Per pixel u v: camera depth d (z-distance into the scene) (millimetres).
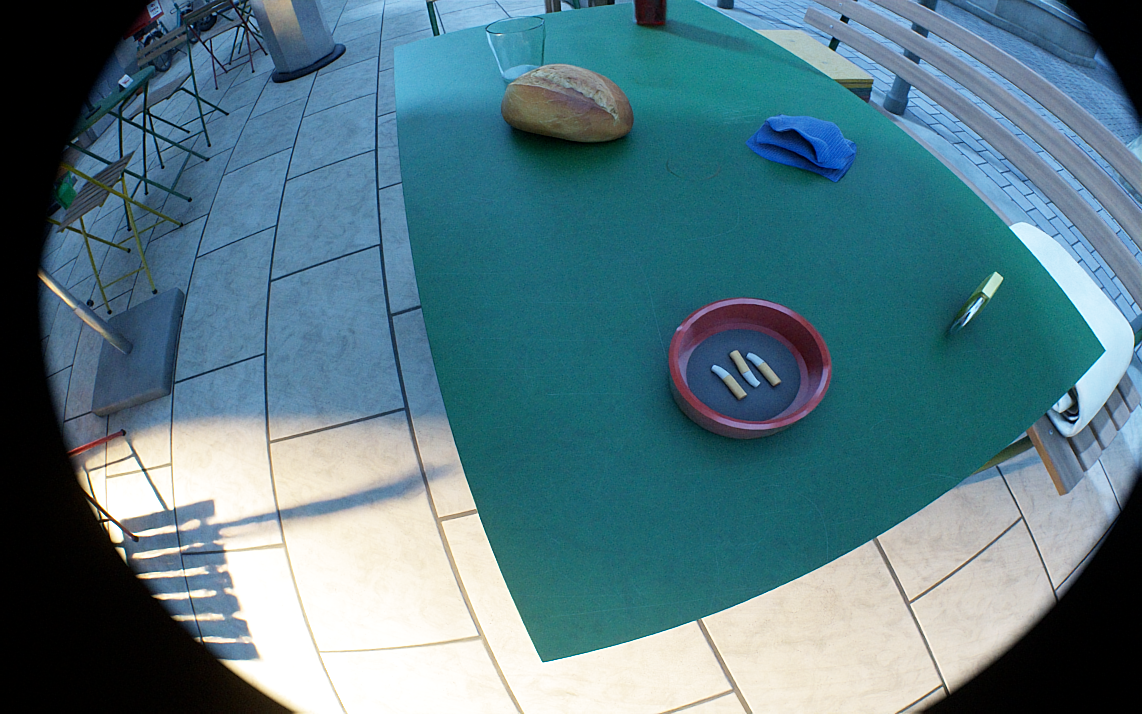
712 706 629
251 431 1016
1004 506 822
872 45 1002
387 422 1049
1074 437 500
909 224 435
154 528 795
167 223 1583
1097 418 510
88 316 898
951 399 318
